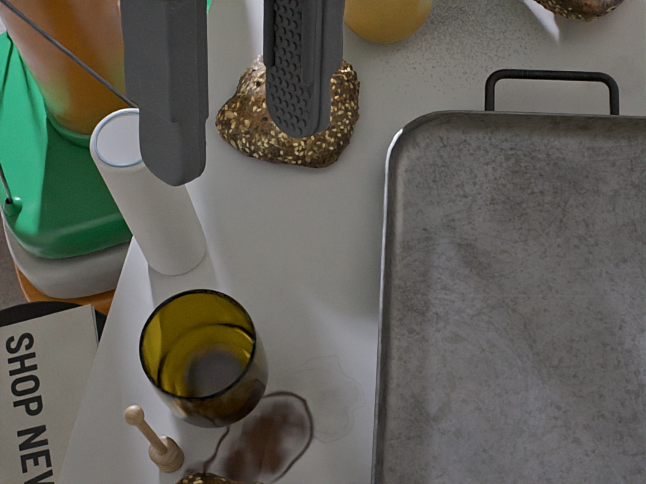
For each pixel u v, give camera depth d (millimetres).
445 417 681
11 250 1412
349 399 694
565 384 686
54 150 1385
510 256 734
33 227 1331
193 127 331
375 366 704
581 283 720
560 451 664
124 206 651
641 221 740
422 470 665
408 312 718
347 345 713
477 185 763
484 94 804
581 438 667
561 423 673
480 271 730
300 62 365
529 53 821
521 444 668
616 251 730
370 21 787
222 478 662
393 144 762
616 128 770
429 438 675
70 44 1177
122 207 656
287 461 676
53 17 1128
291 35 363
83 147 1378
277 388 701
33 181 1364
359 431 683
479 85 809
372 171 778
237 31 850
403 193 763
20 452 986
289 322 724
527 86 806
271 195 773
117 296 742
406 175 770
